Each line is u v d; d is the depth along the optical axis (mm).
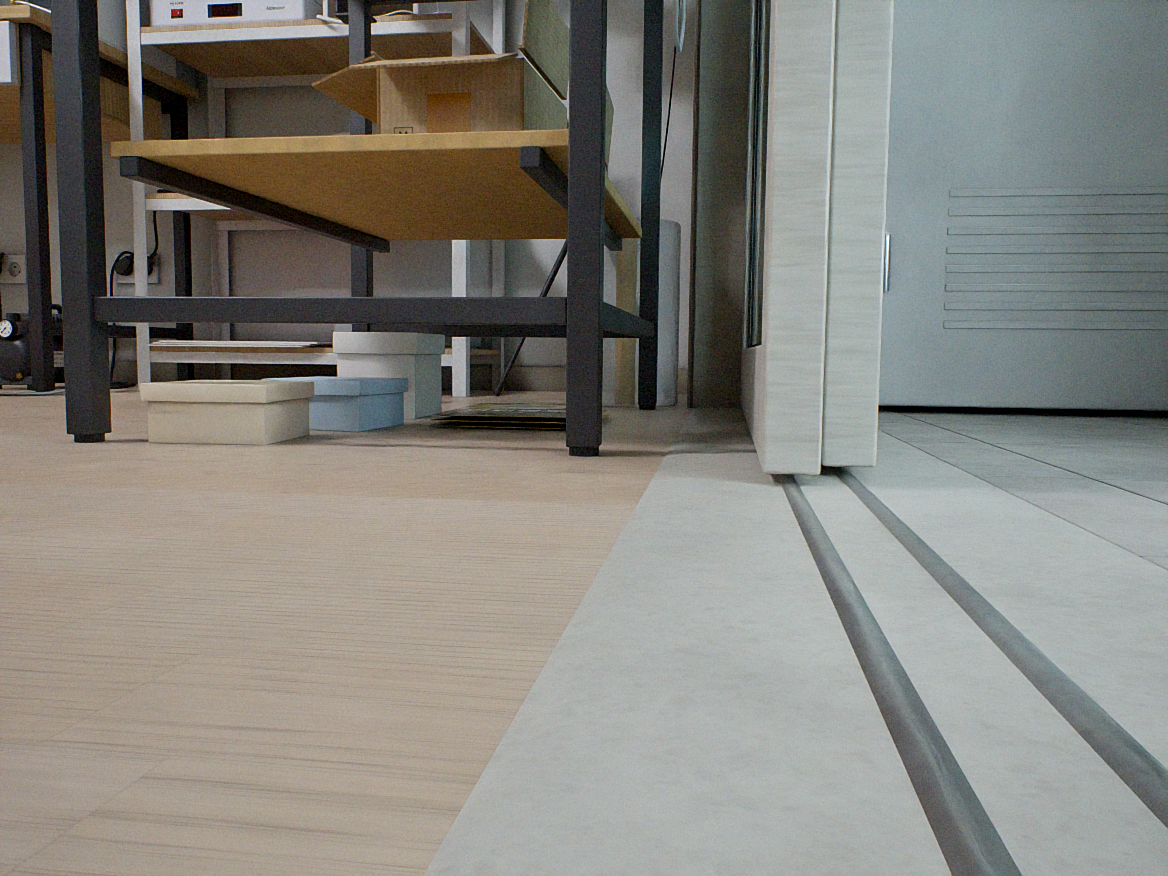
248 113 2355
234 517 528
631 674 269
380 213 1296
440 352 1417
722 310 1596
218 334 2392
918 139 1506
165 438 935
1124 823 186
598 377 847
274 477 694
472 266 2300
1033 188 1484
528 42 958
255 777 207
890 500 598
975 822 180
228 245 2393
